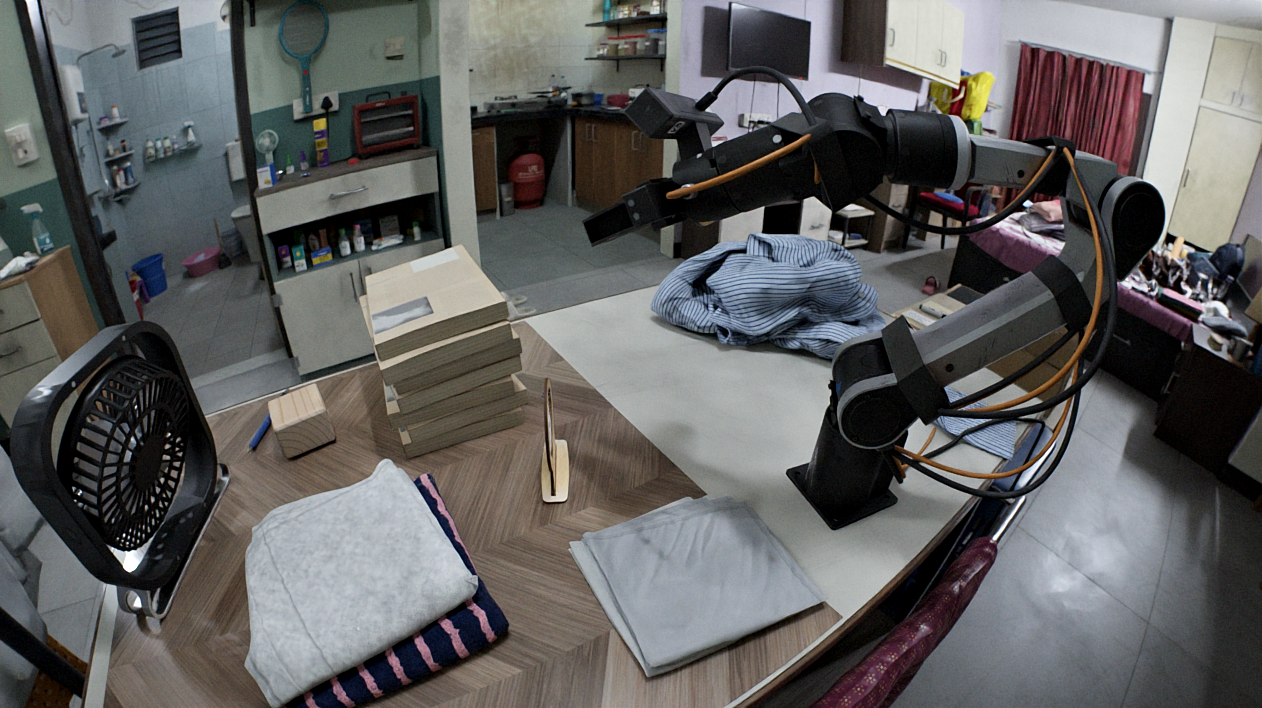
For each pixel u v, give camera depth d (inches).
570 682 12.91
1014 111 179.55
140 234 116.02
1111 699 29.50
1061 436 66.75
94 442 9.68
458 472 20.28
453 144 70.34
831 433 17.60
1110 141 144.16
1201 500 49.36
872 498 19.03
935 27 120.01
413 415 20.21
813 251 28.30
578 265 120.71
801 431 23.08
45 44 35.03
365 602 12.48
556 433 22.67
